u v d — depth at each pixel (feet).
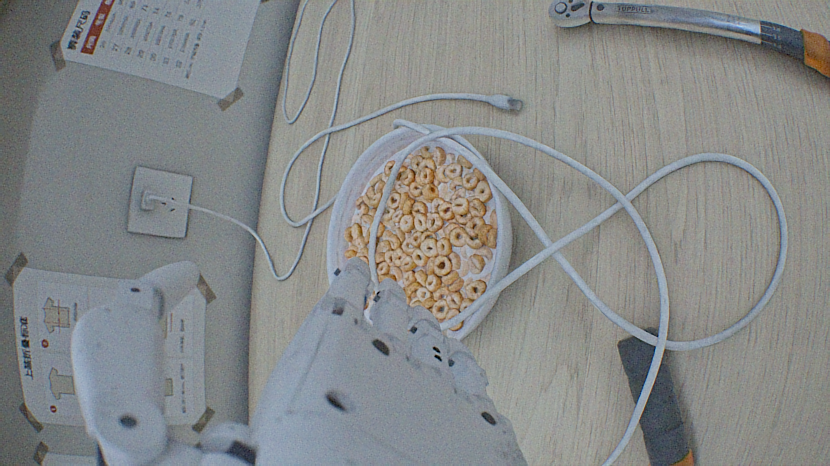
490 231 0.806
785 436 0.441
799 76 0.487
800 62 0.479
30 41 0.940
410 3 1.313
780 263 0.519
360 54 1.468
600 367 0.766
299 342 0.303
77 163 1.240
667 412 0.579
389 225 1.026
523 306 0.912
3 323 0.935
